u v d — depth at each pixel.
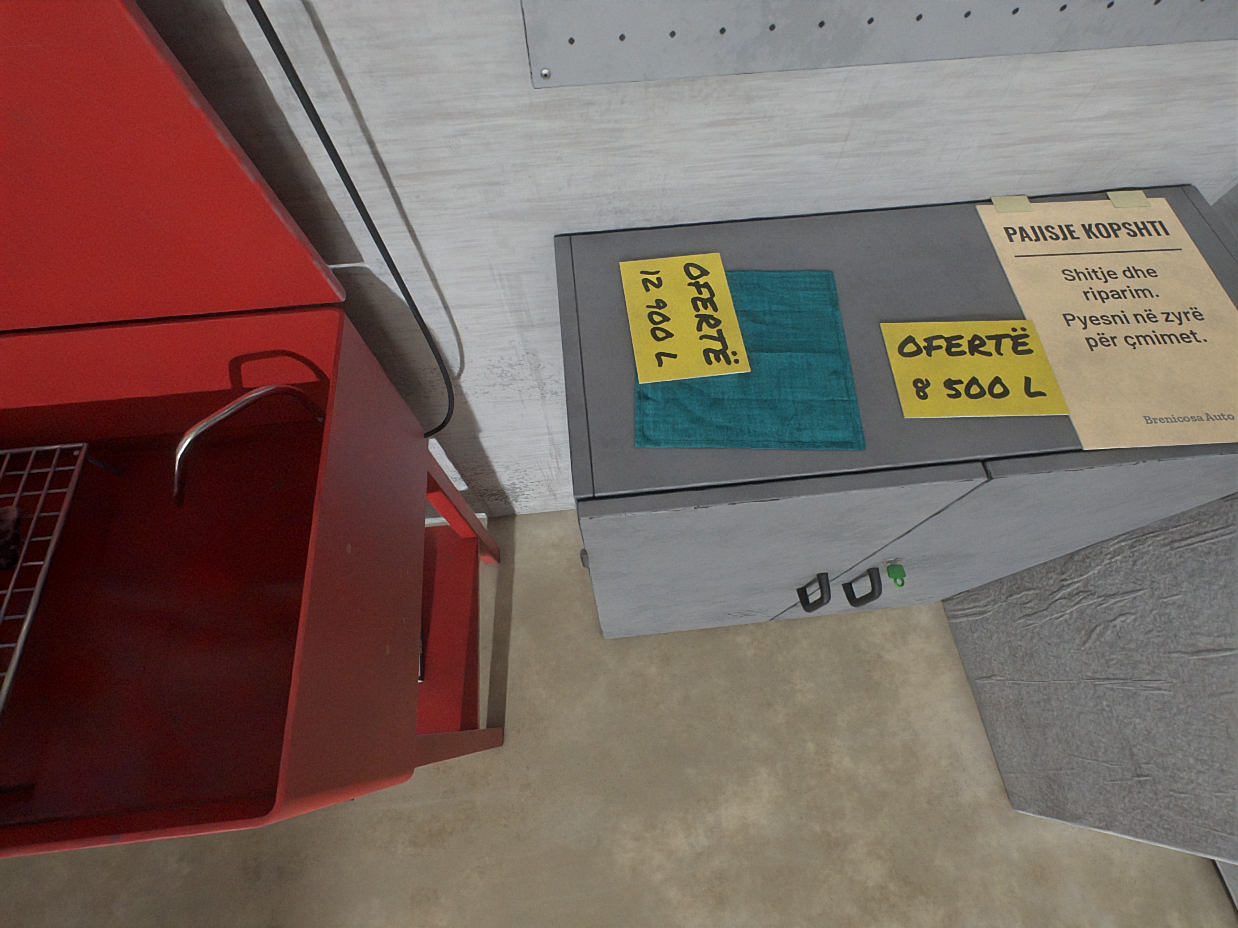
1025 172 0.588
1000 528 0.646
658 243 0.589
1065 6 0.427
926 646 1.237
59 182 0.402
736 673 1.216
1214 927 1.028
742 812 1.108
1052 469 0.481
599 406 0.506
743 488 0.475
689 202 0.578
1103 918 1.035
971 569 0.874
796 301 0.554
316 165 0.500
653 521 0.488
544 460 1.106
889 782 1.128
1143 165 0.596
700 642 1.243
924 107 0.510
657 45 0.422
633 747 1.157
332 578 0.481
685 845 1.085
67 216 0.430
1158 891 1.051
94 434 0.720
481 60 0.436
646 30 0.412
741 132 0.513
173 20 0.392
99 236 0.451
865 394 0.510
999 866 1.069
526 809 1.112
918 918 1.036
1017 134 0.545
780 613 1.114
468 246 0.601
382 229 0.569
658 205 0.578
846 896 1.051
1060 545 0.773
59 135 0.370
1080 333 0.536
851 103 0.499
